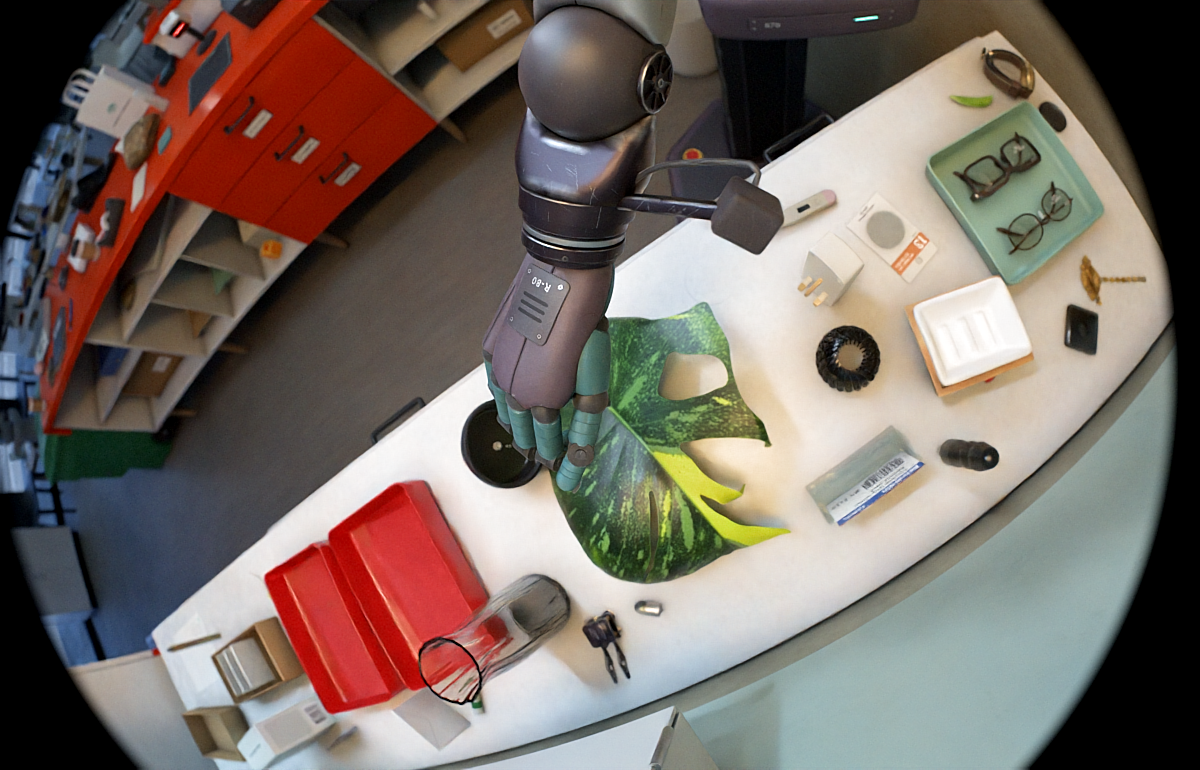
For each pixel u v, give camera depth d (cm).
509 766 30.1
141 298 137.8
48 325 136.5
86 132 203.5
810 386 50.9
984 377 40.5
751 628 50.4
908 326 47.8
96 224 122.1
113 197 117.7
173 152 101.8
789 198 53.0
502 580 60.1
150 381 182.8
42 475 277.0
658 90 22.2
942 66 47.1
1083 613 17.5
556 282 28.4
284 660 68.2
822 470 49.7
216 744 80.6
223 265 151.6
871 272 49.5
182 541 221.2
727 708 38.4
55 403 130.5
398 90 130.2
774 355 52.4
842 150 51.2
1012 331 39.9
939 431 45.9
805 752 25.7
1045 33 40.5
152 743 72.6
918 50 73.4
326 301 191.8
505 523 60.6
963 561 35.2
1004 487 42.6
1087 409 39.3
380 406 177.9
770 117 98.8
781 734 29.6
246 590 76.2
